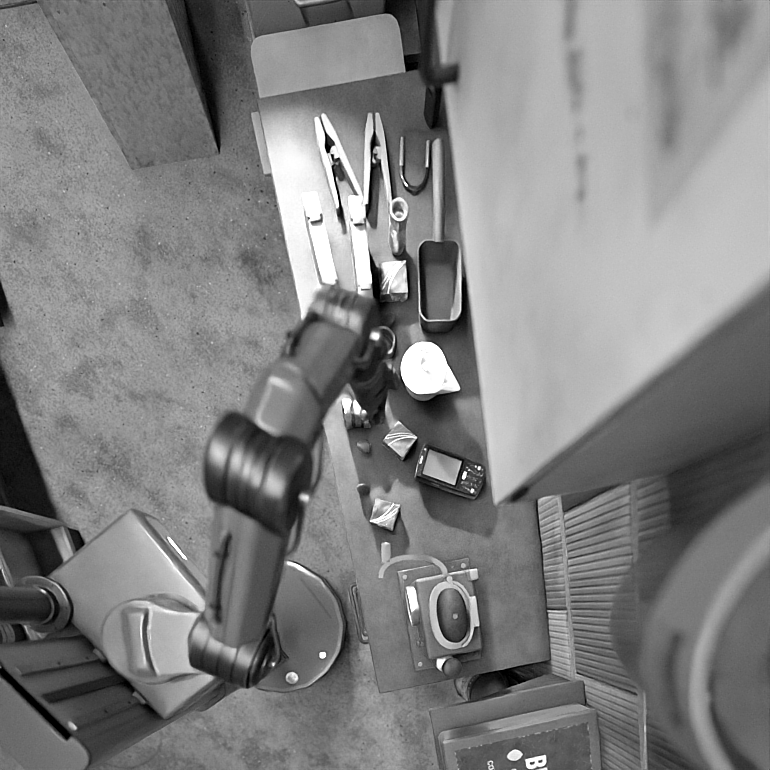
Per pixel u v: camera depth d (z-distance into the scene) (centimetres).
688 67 17.9
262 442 38.4
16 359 155.9
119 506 170.0
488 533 95.8
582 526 77.8
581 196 26.2
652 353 23.0
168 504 170.9
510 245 36.5
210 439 37.7
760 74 15.3
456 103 41.6
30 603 59.8
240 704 193.3
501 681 121.6
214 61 138.7
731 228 17.5
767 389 29.0
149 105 128.0
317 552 178.7
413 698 197.2
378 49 96.7
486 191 39.0
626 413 28.7
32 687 53.2
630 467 46.0
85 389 159.4
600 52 22.5
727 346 21.2
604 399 27.9
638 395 25.8
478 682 127.4
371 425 86.8
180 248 150.4
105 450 164.8
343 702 195.8
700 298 19.5
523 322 36.9
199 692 70.3
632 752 76.5
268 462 38.4
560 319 31.2
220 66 139.0
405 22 106.3
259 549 44.3
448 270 82.7
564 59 25.2
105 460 165.7
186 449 166.3
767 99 15.3
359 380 54.0
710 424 35.0
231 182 146.6
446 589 81.5
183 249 150.5
